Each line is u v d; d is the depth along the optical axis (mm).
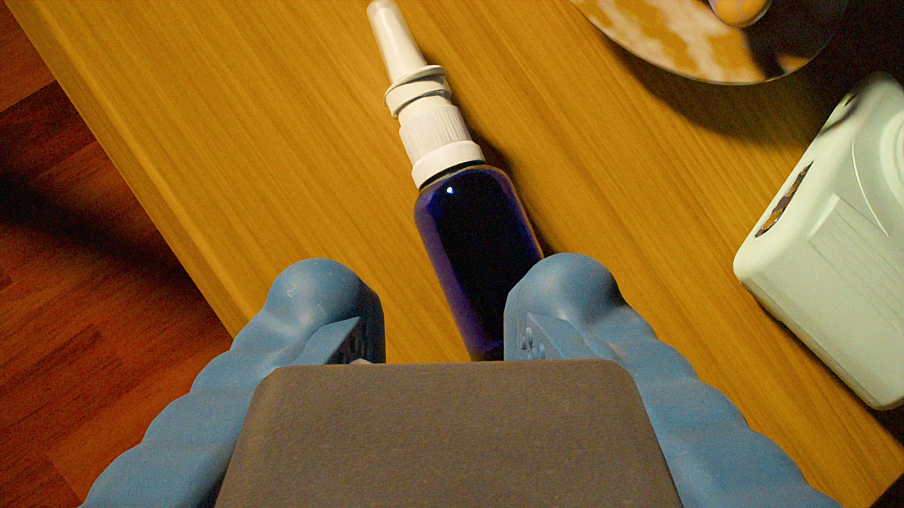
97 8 434
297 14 462
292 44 457
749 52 514
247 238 431
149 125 429
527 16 498
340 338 226
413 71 443
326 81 458
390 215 453
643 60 513
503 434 101
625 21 495
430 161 438
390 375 114
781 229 470
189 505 173
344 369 115
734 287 498
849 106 516
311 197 444
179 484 176
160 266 1190
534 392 110
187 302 1190
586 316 234
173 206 426
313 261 239
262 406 108
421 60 455
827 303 470
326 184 447
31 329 1130
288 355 217
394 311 443
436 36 480
